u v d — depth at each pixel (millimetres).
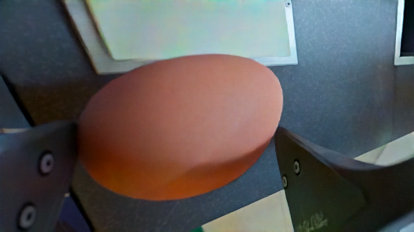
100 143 78
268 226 1318
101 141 78
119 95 80
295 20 207
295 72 223
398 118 380
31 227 66
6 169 57
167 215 182
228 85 95
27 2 112
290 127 238
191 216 195
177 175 88
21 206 62
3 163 56
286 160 118
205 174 94
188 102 86
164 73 87
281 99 120
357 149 328
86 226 149
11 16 110
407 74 360
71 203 141
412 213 57
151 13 135
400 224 69
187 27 148
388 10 287
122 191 87
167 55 146
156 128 81
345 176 77
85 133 79
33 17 114
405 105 383
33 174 65
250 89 101
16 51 113
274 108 113
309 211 99
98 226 155
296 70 223
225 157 96
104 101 80
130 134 79
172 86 85
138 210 168
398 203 59
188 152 86
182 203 187
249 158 108
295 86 227
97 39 127
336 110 276
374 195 66
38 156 67
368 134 335
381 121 348
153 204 173
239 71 100
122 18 128
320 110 259
